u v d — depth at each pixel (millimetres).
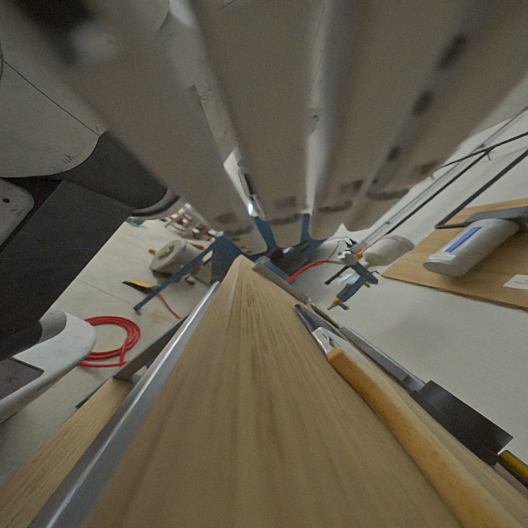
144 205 244
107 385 461
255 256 1048
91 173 153
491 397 252
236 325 73
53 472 301
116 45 98
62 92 98
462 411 154
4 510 251
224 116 195
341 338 162
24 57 89
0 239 147
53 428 435
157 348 493
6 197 139
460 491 53
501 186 591
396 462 57
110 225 228
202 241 5360
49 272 204
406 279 516
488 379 267
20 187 144
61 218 171
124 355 692
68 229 185
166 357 169
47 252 184
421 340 371
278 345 83
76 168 142
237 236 58
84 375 569
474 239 389
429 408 167
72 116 108
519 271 344
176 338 204
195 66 135
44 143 108
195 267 1615
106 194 188
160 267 1423
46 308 244
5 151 102
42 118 100
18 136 99
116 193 192
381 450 58
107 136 147
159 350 496
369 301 560
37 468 295
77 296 818
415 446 67
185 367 59
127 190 196
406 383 204
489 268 386
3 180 139
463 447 134
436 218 684
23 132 99
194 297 1584
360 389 93
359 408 77
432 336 363
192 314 278
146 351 488
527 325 286
